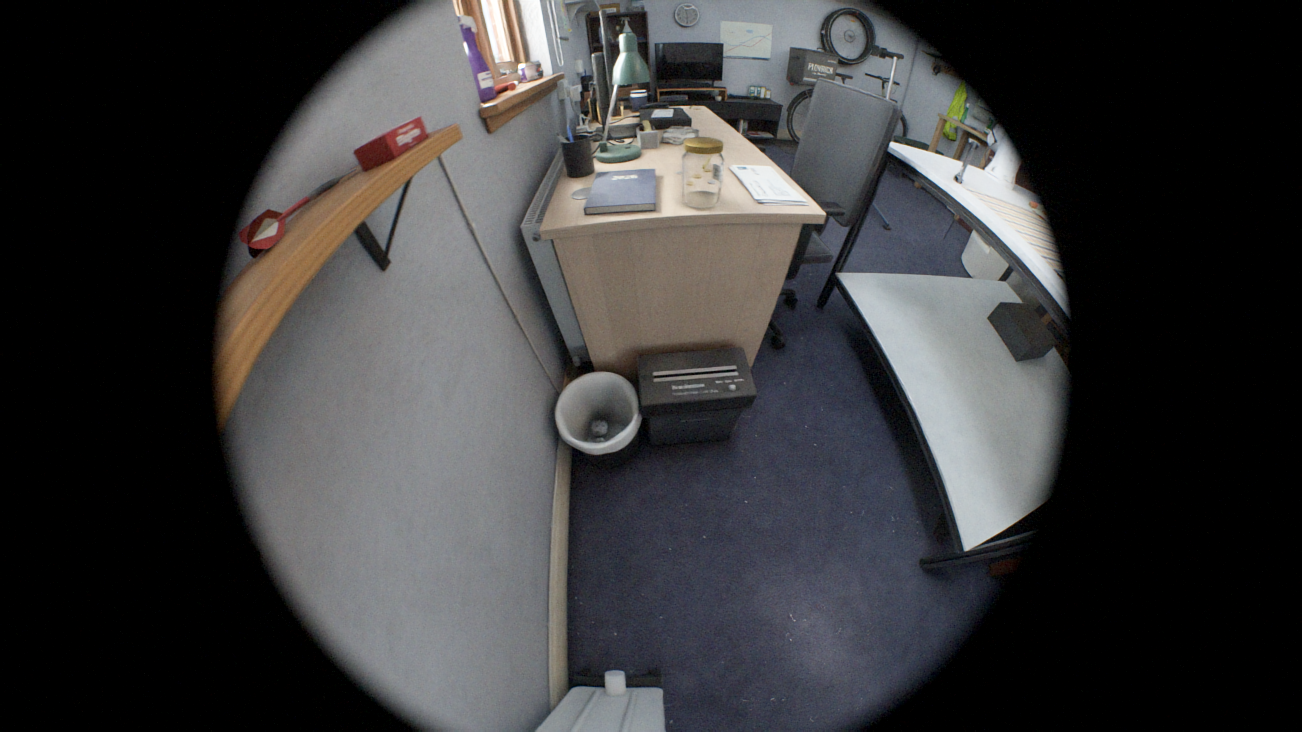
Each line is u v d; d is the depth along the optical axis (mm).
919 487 856
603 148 794
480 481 486
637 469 1015
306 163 167
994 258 1271
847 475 929
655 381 822
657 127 991
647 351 939
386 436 293
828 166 854
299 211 170
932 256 1660
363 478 248
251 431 132
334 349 230
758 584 769
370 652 177
